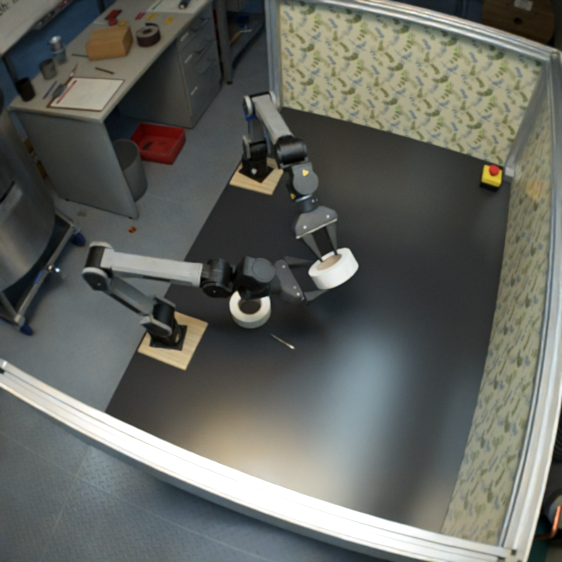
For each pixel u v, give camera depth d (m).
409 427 1.288
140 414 1.327
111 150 2.163
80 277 2.441
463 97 1.587
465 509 1.017
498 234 1.602
